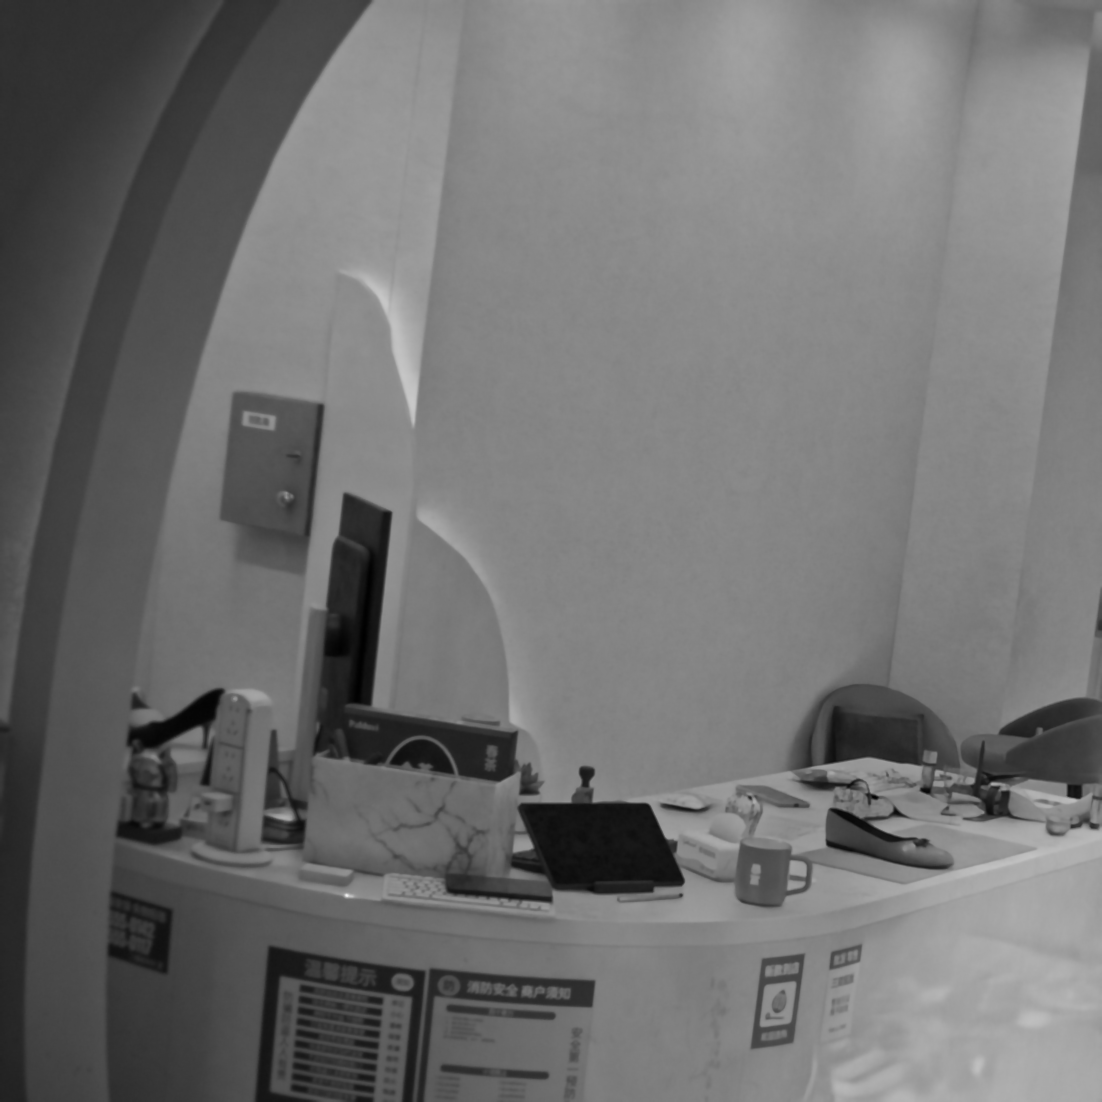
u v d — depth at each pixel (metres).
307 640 4.730
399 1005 4.252
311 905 4.245
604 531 6.550
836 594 7.599
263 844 4.500
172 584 6.185
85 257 3.990
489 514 6.136
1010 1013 5.281
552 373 6.253
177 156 3.807
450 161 5.790
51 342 4.029
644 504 6.681
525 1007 4.278
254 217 6.025
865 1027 4.747
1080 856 5.446
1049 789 8.174
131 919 4.367
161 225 3.826
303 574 6.004
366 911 4.236
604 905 4.398
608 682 6.677
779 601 7.332
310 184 5.947
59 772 4.016
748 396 7.015
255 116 3.852
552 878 4.443
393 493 5.806
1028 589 7.804
